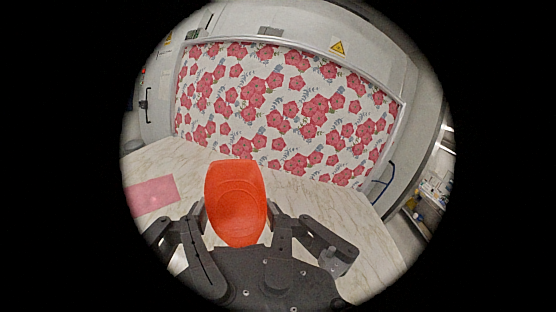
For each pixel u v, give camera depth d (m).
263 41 0.350
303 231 0.081
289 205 0.407
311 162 0.586
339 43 0.503
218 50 0.363
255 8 0.422
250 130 0.531
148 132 0.714
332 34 0.477
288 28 0.472
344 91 0.437
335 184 0.640
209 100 0.471
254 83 0.443
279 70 0.417
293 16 0.423
